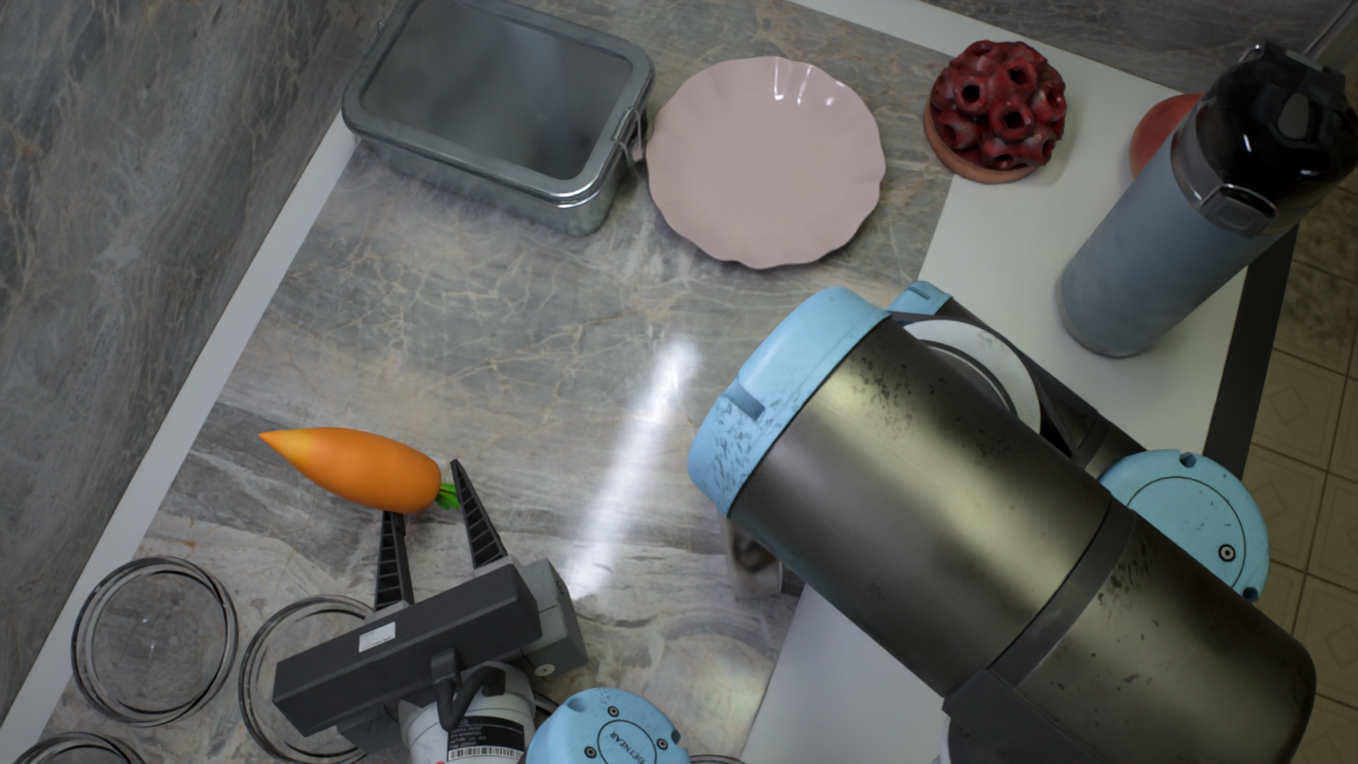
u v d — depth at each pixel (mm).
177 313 663
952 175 739
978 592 255
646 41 775
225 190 665
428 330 705
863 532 264
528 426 684
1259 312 712
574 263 719
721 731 624
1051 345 702
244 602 648
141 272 614
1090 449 480
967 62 701
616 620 645
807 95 745
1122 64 764
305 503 668
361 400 690
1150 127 689
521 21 696
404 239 726
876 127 725
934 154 744
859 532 264
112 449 646
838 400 267
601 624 644
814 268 717
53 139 510
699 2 786
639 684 633
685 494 669
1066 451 477
